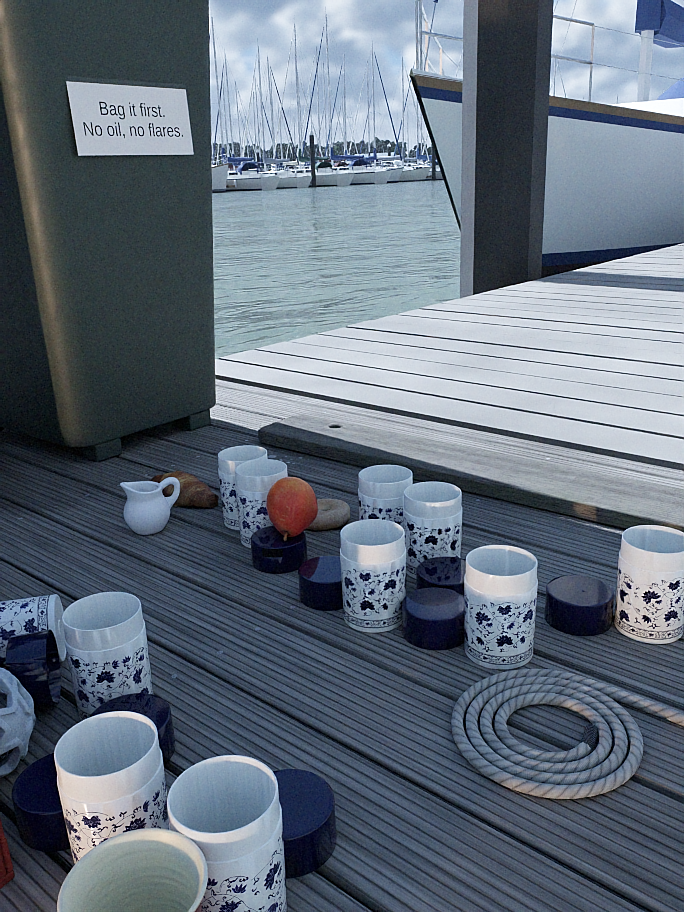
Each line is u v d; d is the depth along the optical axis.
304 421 1.683
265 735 0.789
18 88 1.297
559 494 1.259
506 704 0.801
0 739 0.709
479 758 0.729
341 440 1.554
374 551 0.920
